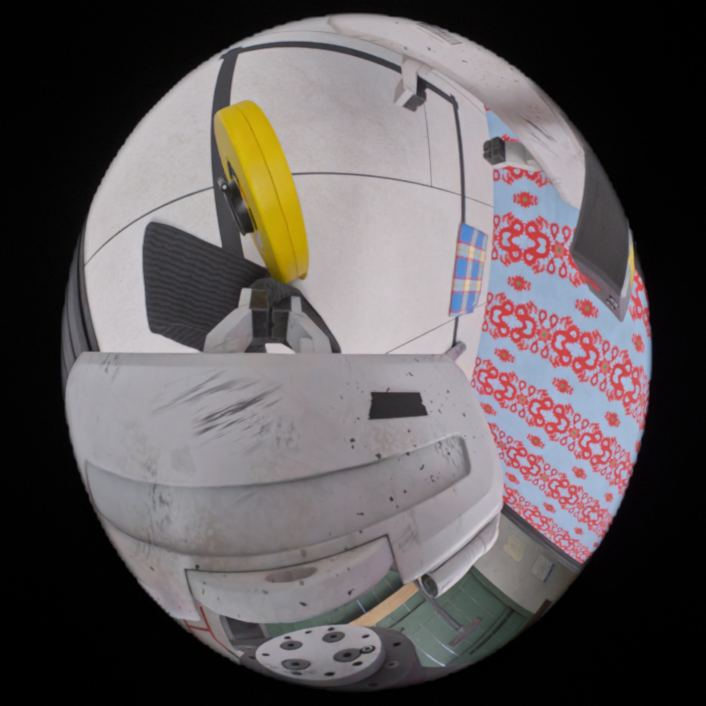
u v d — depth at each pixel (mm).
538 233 312
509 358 479
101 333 96
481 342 550
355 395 66
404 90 64
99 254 71
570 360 319
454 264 359
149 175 84
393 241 263
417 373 84
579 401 305
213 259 152
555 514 361
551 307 339
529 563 739
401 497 53
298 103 132
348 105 157
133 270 109
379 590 955
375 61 133
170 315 139
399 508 51
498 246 415
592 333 253
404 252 280
